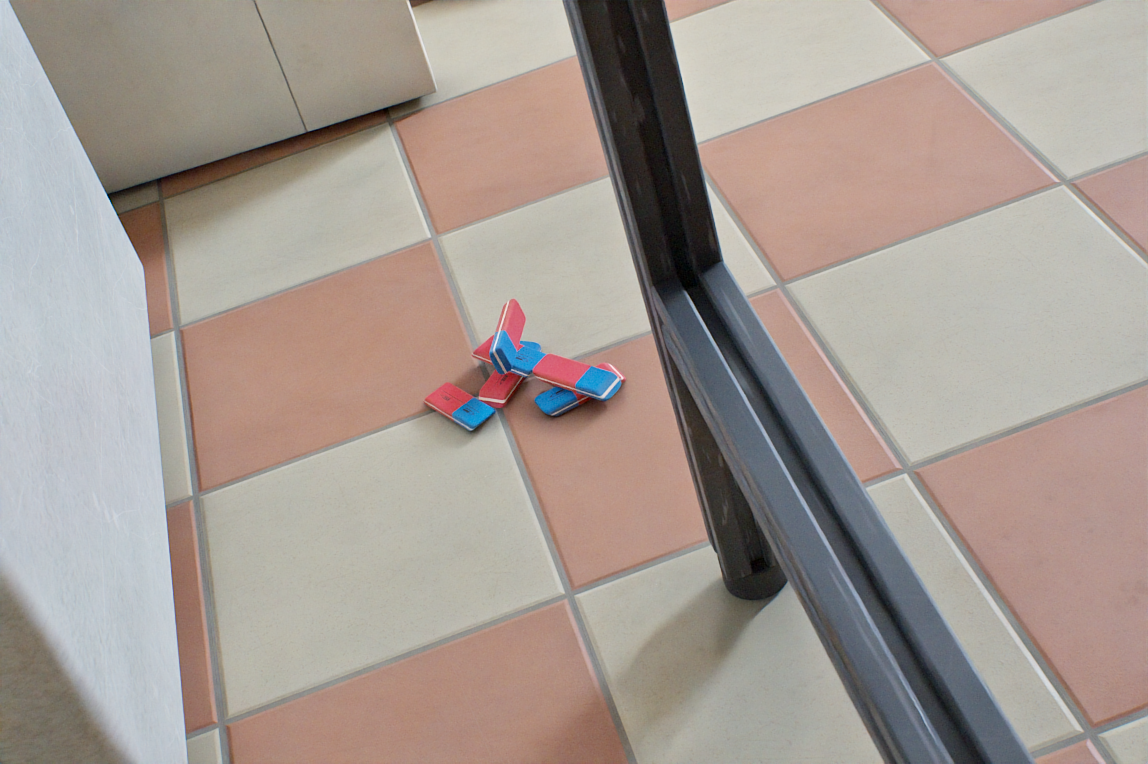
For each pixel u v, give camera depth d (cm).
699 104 127.7
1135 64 117.3
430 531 97.1
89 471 82.3
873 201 112.1
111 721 71.2
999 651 80.5
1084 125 113.0
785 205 114.3
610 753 81.3
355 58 134.9
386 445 104.3
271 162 137.1
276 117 136.7
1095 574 82.7
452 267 118.3
